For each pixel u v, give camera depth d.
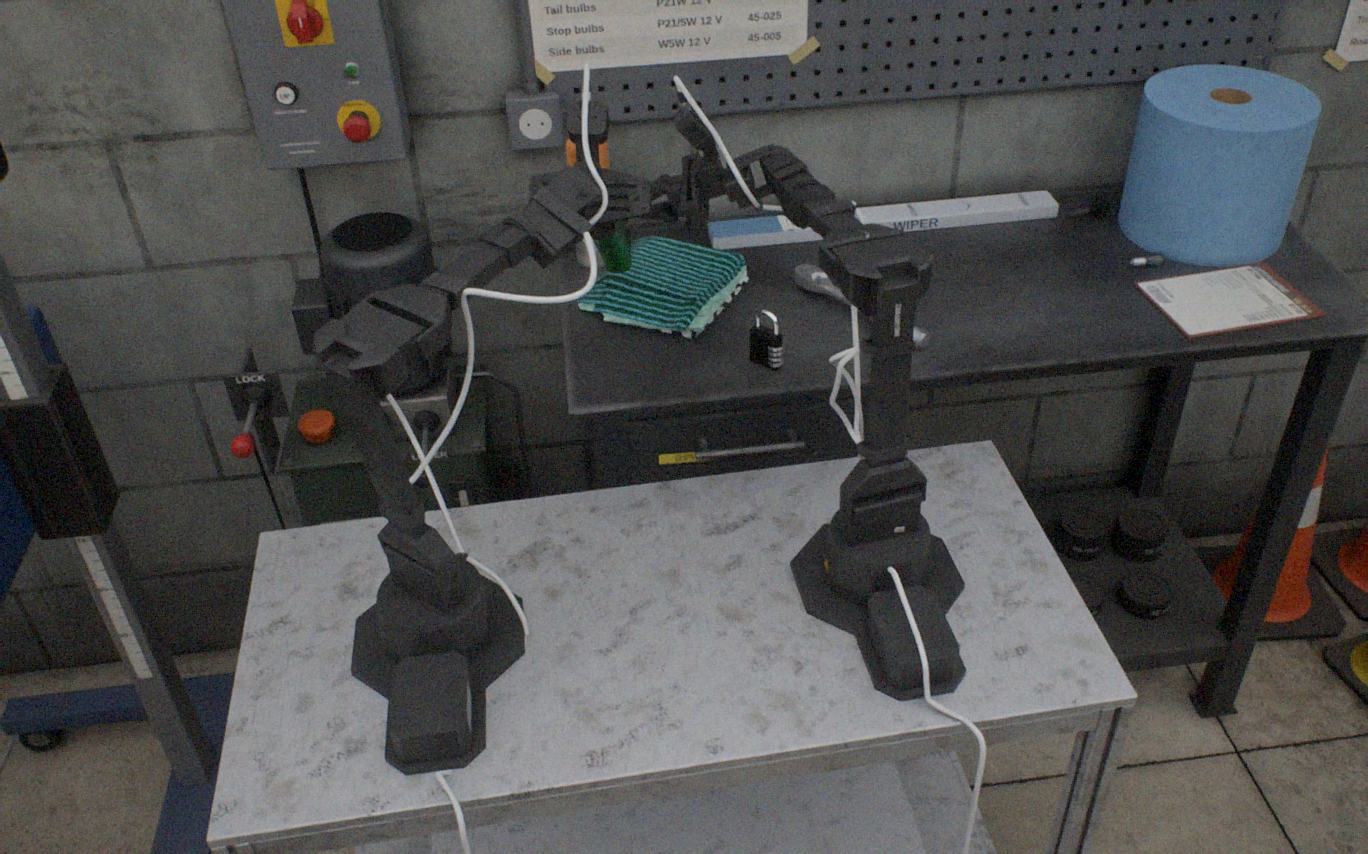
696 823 1.904
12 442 1.656
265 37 1.721
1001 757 2.294
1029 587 1.541
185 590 2.439
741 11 1.870
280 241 2.016
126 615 1.889
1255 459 2.627
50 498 1.720
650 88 1.926
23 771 2.319
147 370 2.127
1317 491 2.395
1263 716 2.355
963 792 2.056
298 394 2.123
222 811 1.306
